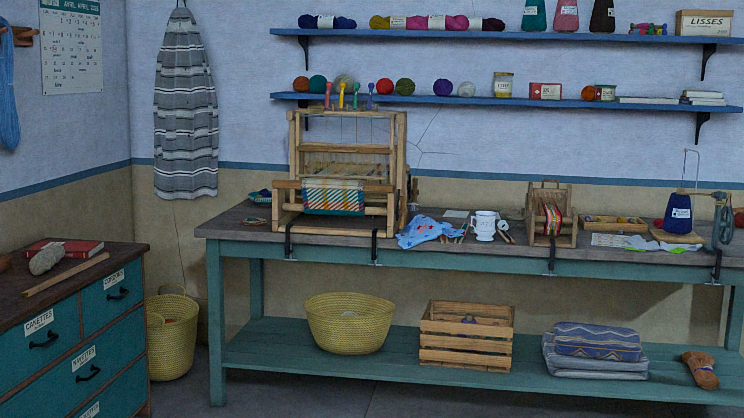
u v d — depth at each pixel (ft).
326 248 9.619
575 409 10.389
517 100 10.257
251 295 11.843
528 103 10.242
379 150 9.945
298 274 11.999
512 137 11.080
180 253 12.236
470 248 9.191
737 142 10.604
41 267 7.954
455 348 10.060
